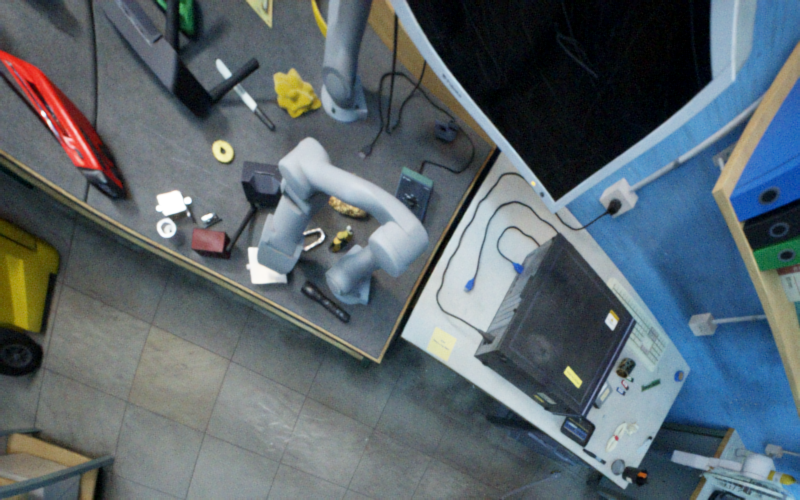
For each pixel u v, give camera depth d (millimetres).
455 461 1903
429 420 1748
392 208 354
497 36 252
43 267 857
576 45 226
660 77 212
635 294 1031
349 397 1547
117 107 451
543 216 819
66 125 413
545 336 788
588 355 858
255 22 472
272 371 1371
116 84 445
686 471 1738
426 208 727
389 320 806
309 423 1520
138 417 1207
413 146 654
